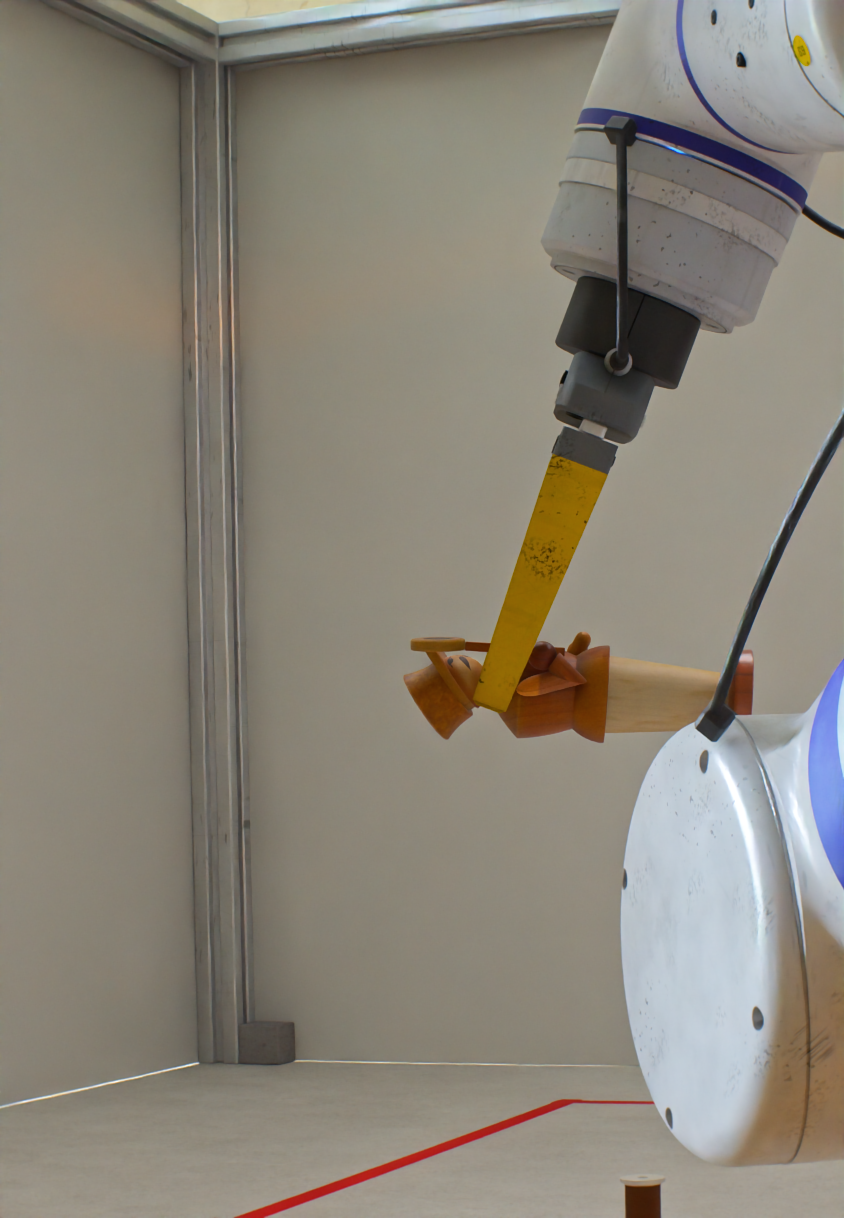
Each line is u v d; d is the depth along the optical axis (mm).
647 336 1108
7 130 2232
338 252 2501
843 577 2306
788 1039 880
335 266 2501
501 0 2419
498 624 1101
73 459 2313
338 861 2467
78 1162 1824
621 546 2383
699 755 937
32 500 2245
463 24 2423
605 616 2385
